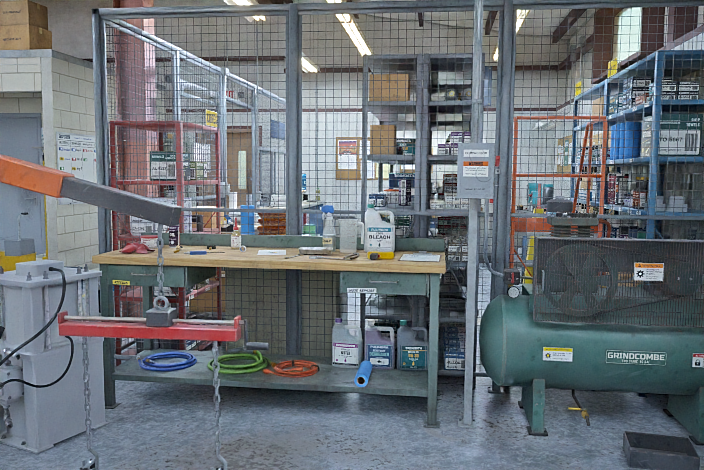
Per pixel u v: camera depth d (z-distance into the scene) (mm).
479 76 3347
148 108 5572
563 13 8552
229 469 3032
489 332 3514
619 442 3379
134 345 5180
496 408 3855
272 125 8834
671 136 3983
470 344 3526
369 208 3965
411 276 3498
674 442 3253
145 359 3931
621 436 3457
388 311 4365
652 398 4054
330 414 3735
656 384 3395
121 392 4075
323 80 10436
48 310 3236
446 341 4513
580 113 8155
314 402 3929
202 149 6410
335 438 3398
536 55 9961
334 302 4291
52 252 7716
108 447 3261
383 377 3781
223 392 4092
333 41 10353
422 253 3862
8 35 7897
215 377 1863
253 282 4351
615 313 3419
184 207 4506
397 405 3890
